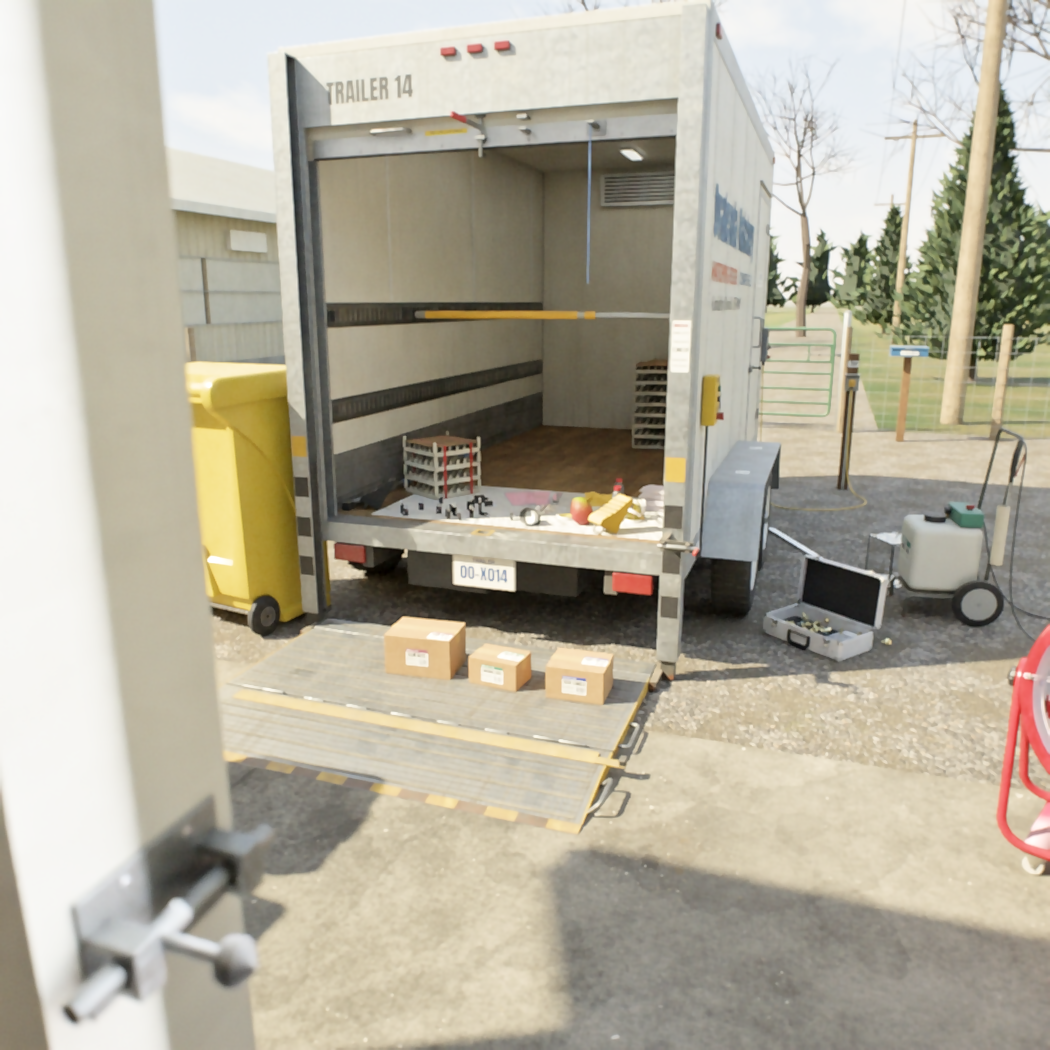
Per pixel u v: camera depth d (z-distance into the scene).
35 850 0.440
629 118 3.414
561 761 3.013
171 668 0.527
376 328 4.720
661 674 3.755
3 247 0.395
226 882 0.545
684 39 3.132
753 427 6.624
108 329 0.459
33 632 0.429
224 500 4.147
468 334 5.920
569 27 3.342
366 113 3.705
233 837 0.563
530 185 6.835
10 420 0.407
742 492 4.170
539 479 5.282
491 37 3.451
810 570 4.386
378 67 3.638
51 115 0.413
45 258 0.417
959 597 4.359
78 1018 0.437
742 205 4.693
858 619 4.167
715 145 3.559
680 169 3.245
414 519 4.313
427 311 4.962
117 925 0.481
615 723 3.286
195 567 0.540
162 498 0.508
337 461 4.450
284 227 3.868
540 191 7.072
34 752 0.435
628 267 7.052
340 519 4.315
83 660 0.461
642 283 7.044
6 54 0.387
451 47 3.499
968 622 4.381
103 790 0.482
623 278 7.086
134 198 0.467
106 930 0.477
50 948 0.454
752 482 4.208
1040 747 2.388
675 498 3.553
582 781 2.905
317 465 4.202
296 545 4.452
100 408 0.458
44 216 0.415
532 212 6.932
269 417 4.151
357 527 4.219
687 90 3.170
